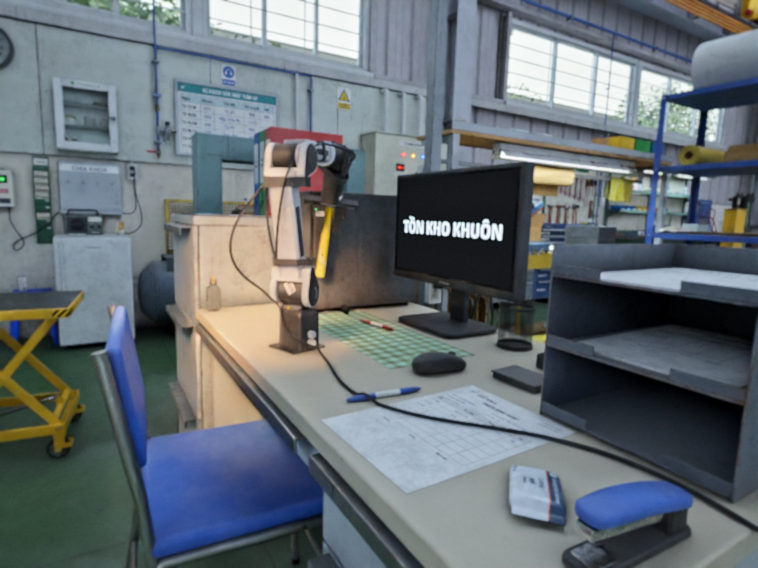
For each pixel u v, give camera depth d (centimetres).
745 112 933.2
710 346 70.0
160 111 393.8
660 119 284.5
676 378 54.9
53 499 167.7
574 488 52.6
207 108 410.5
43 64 350.5
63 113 347.1
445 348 106.9
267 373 87.0
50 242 368.7
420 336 117.0
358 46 492.2
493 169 108.9
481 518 46.8
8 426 221.9
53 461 192.7
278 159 96.0
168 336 387.2
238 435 120.4
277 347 102.4
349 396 77.2
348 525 63.0
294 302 100.8
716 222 897.7
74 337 341.1
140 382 103.7
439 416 70.4
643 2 656.0
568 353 73.8
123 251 349.7
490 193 110.0
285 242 97.7
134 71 380.6
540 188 299.4
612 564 39.9
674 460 55.5
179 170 410.0
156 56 382.6
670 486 45.2
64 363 313.0
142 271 372.1
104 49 368.4
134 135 386.6
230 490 96.6
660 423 68.5
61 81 343.6
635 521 40.2
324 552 70.6
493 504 49.2
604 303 76.8
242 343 106.3
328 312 142.6
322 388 80.4
